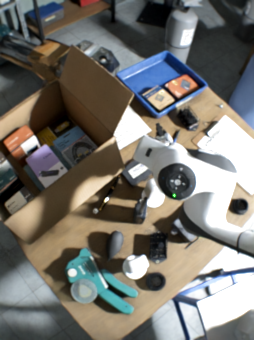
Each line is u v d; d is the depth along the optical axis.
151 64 1.110
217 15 2.577
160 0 2.626
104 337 0.685
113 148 0.757
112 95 0.689
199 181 0.456
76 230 0.822
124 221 0.840
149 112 1.003
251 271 1.053
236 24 2.534
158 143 0.584
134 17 2.424
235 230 0.469
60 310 1.347
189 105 1.036
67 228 0.823
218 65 2.173
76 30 2.300
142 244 0.813
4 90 1.967
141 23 2.378
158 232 0.830
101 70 0.682
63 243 0.803
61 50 1.588
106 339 0.683
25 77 2.025
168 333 1.312
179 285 0.762
